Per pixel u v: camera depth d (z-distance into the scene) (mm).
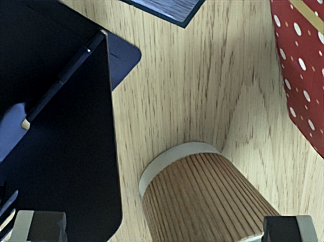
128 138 529
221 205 496
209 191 508
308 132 549
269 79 547
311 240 215
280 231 219
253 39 514
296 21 457
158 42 482
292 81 526
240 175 537
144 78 498
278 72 546
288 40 490
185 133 550
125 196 570
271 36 519
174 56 496
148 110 519
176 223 502
